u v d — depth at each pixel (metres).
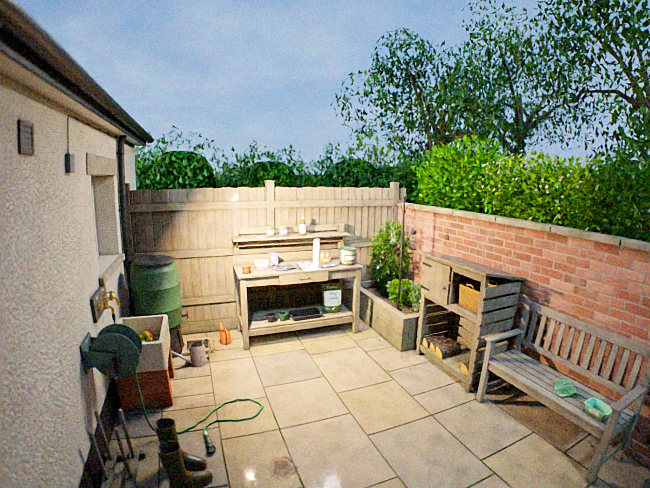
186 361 3.394
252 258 4.049
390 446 2.292
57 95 1.502
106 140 2.852
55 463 1.273
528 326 2.836
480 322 2.771
